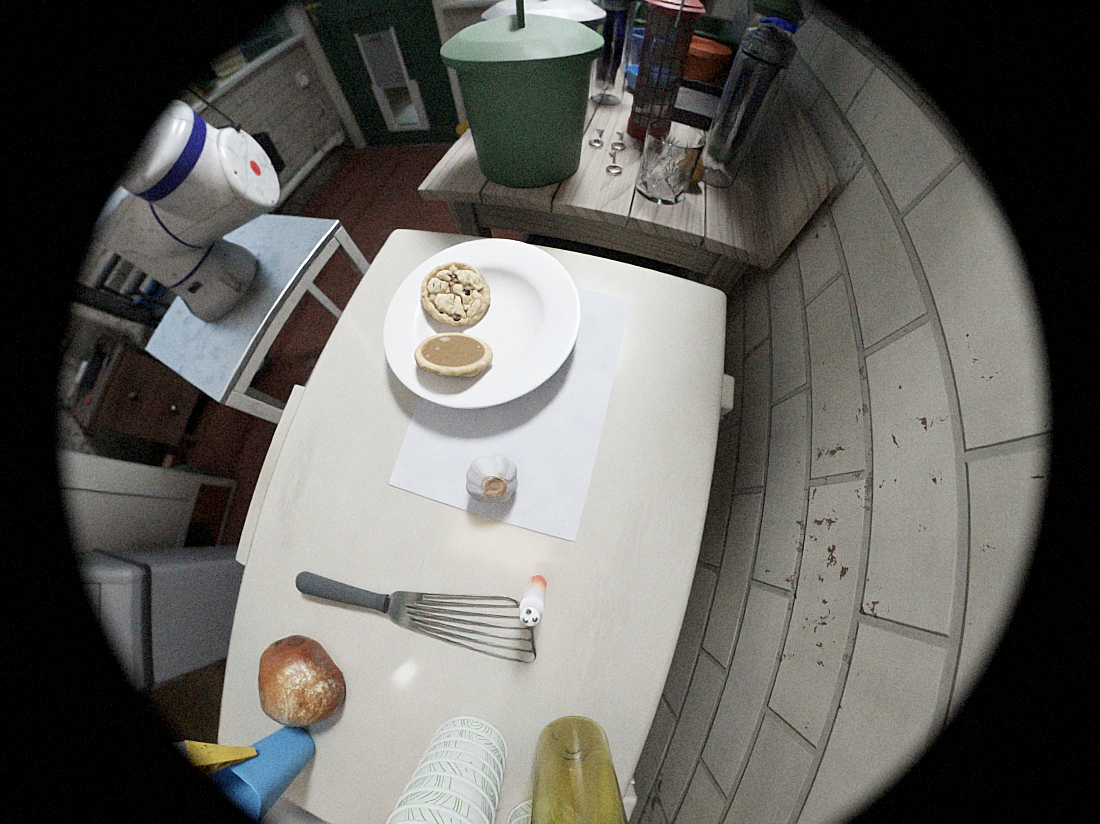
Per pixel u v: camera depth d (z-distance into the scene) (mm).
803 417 292
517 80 248
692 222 382
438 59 1233
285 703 194
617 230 440
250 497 1120
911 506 147
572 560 295
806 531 245
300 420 335
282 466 319
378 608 267
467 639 272
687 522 303
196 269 396
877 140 187
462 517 306
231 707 230
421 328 337
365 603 267
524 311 358
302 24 932
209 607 632
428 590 285
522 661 265
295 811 243
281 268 518
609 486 315
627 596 284
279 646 231
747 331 467
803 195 278
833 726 136
